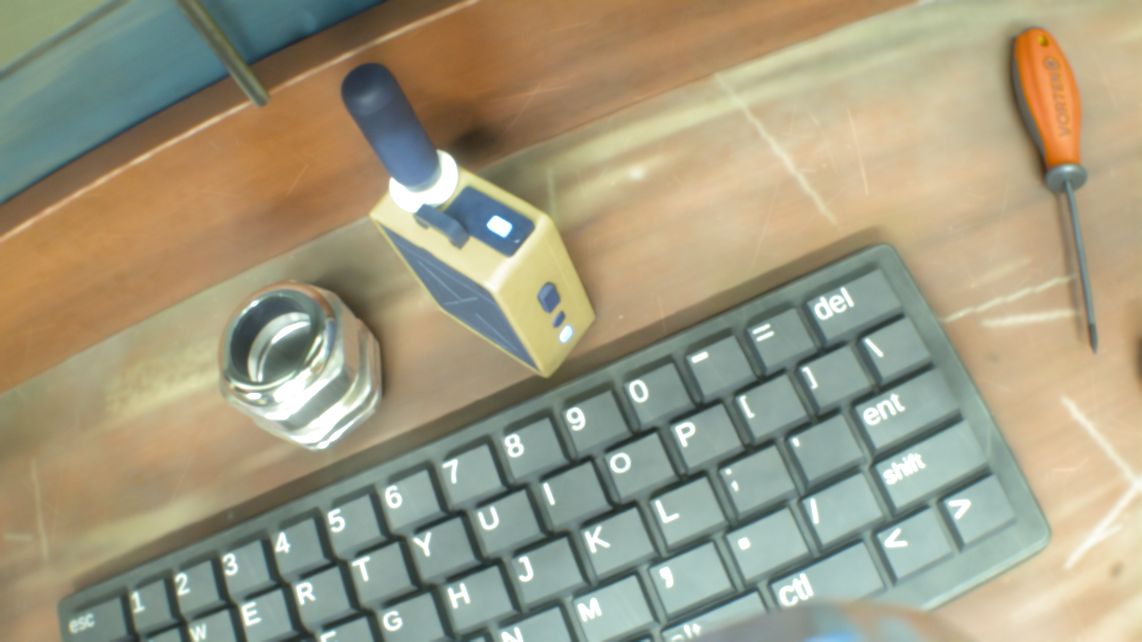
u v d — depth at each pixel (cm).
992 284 33.4
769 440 31.3
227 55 29.7
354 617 32.1
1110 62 36.1
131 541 37.2
